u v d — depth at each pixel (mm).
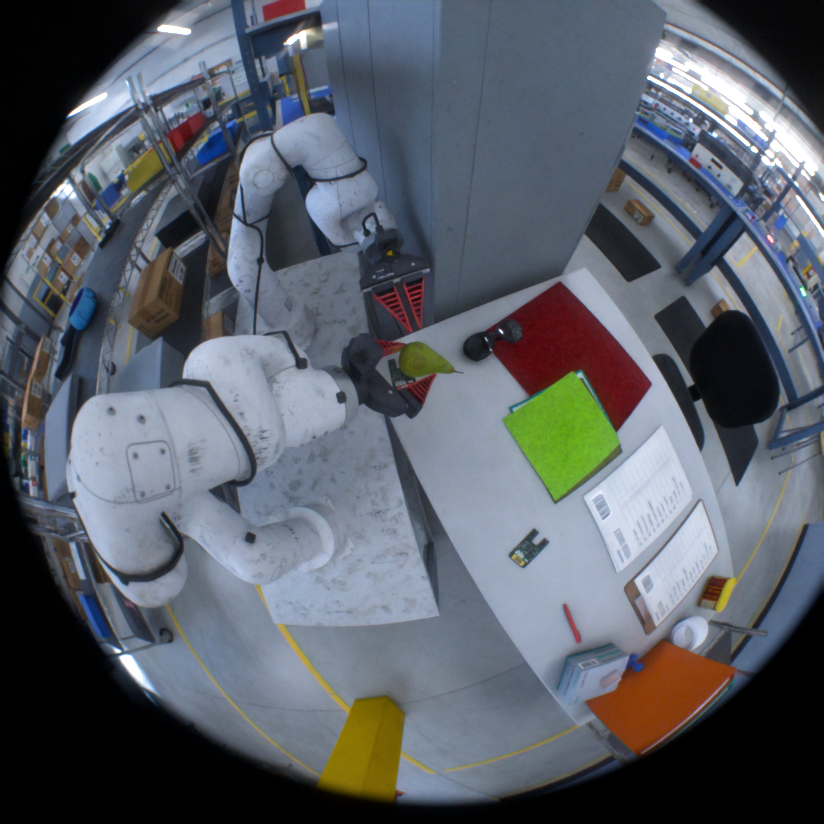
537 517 458
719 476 1124
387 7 152
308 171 325
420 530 962
